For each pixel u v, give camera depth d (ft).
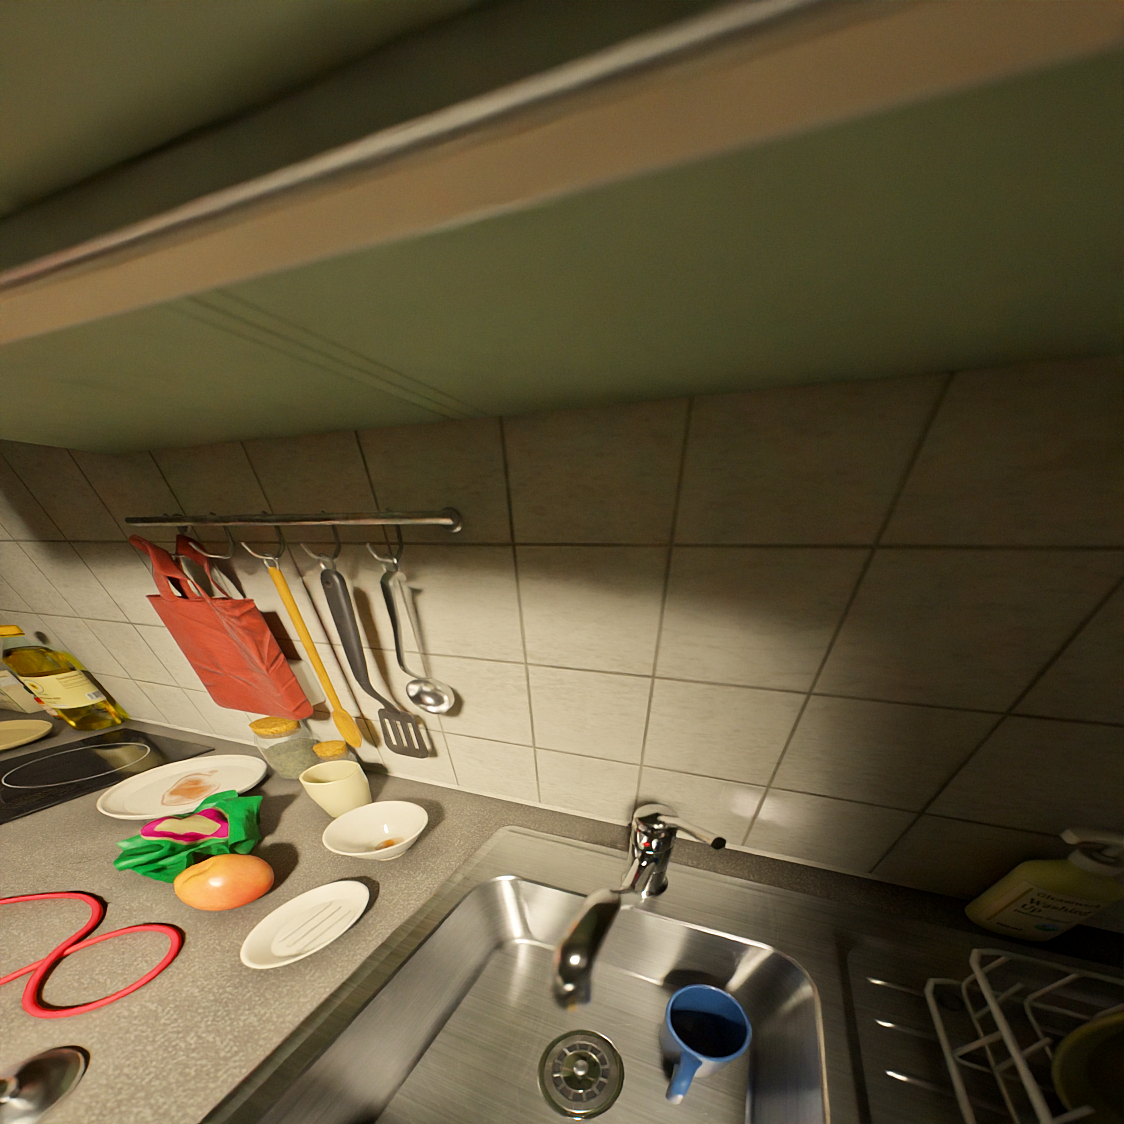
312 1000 1.186
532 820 1.978
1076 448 0.787
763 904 1.513
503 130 0.298
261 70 0.296
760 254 0.475
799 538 1.022
